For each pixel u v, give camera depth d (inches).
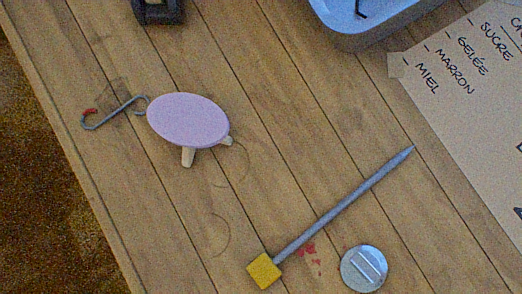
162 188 25.31
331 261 23.97
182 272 24.35
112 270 54.90
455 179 24.41
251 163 25.27
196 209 24.95
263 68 26.31
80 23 27.53
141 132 26.00
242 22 26.94
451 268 23.55
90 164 25.82
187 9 27.32
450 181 24.41
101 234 55.83
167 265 24.47
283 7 26.97
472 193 24.22
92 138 26.12
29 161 58.17
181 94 23.87
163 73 26.62
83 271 55.09
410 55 25.88
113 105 26.43
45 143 58.51
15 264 55.74
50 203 56.96
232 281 24.08
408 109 25.31
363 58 26.06
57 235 56.13
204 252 24.47
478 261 23.54
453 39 25.90
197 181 25.25
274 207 24.71
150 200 25.22
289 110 25.73
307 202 24.66
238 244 24.44
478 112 25.01
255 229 24.57
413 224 24.09
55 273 55.24
